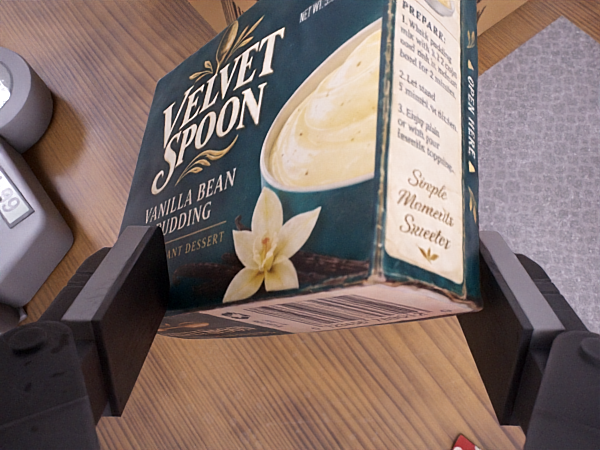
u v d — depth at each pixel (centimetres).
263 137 11.5
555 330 8.3
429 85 10.0
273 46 12.6
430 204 9.1
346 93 9.9
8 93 36.9
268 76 12.2
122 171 38.4
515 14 41.7
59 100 41.1
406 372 31.9
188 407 31.9
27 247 32.2
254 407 31.7
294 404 31.6
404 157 8.9
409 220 8.6
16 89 37.0
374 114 9.2
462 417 30.8
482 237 11.1
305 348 32.8
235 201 11.5
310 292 9.0
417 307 9.6
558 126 37.6
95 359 8.7
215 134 13.3
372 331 33.0
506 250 10.6
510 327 8.9
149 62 42.0
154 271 11.4
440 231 9.2
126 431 31.6
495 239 11.0
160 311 11.9
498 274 9.8
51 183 38.4
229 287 10.7
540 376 8.1
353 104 9.6
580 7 41.6
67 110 40.7
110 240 36.4
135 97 40.8
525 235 34.7
